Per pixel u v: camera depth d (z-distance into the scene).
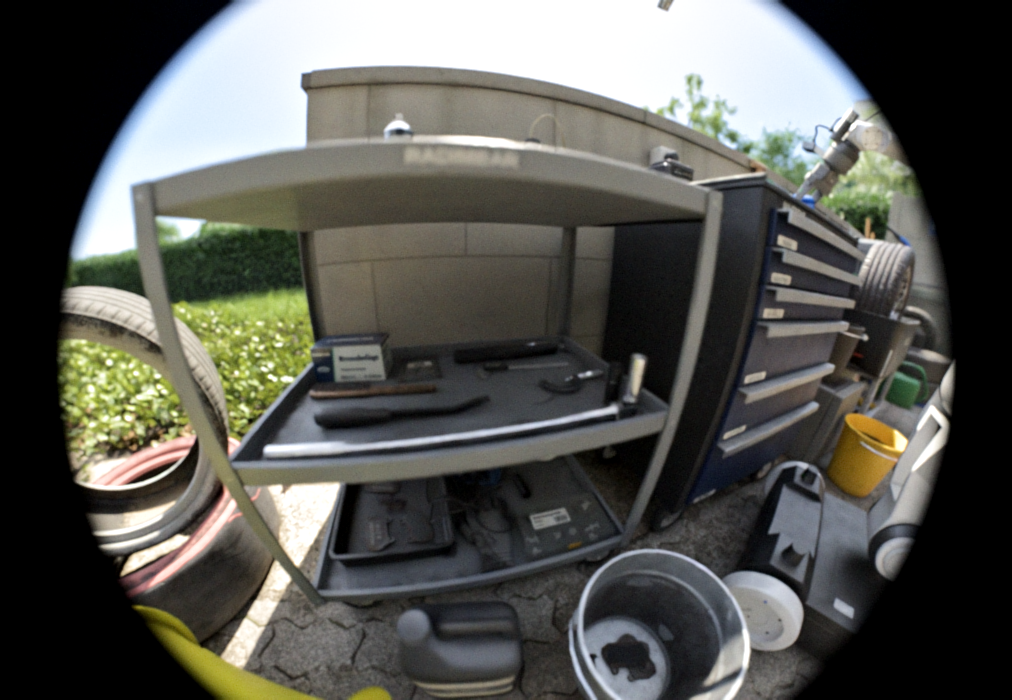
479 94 0.579
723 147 0.774
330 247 0.631
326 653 0.380
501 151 0.230
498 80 0.564
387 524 0.600
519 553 0.552
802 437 0.859
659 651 0.400
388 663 0.389
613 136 0.697
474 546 0.567
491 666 0.275
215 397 0.473
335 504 0.606
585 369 0.668
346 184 0.224
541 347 0.739
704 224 0.336
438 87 0.549
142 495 0.448
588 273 0.839
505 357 0.715
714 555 0.599
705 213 0.308
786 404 0.574
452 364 0.686
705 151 0.777
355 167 0.204
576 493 0.720
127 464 0.466
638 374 0.433
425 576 0.489
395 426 0.437
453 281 0.748
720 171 0.820
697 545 0.640
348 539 0.542
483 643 0.305
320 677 0.332
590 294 0.867
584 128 0.671
